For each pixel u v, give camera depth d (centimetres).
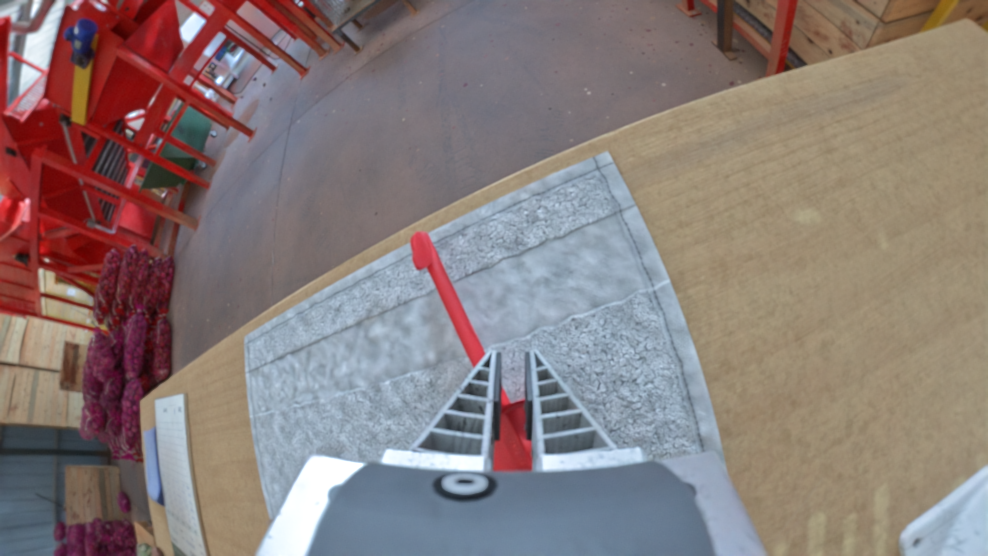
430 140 153.9
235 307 196.2
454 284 19.4
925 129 9.2
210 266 236.9
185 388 34.3
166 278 284.6
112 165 254.6
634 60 122.8
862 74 11.7
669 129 17.1
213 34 184.6
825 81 13.1
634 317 15.2
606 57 128.7
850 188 11.7
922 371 7.8
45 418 287.6
